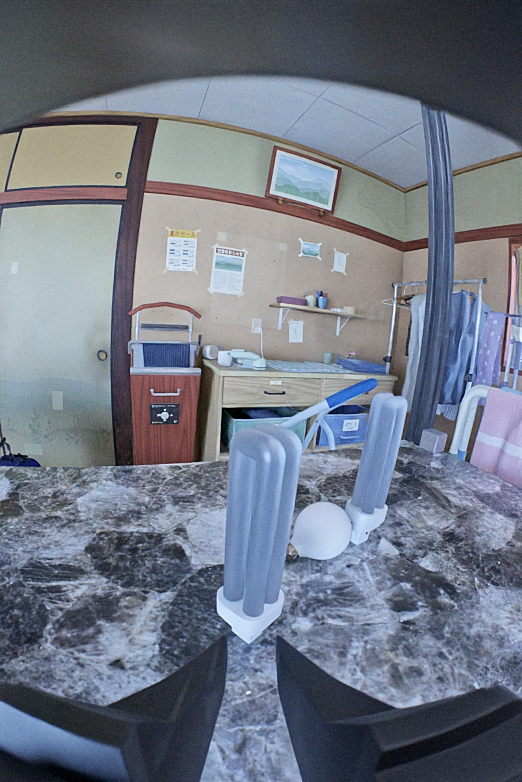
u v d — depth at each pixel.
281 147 1.554
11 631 0.115
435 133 0.397
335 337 2.155
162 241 1.598
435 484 0.382
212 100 1.231
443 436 0.499
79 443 1.708
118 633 0.144
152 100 1.183
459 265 1.707
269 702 0.111
